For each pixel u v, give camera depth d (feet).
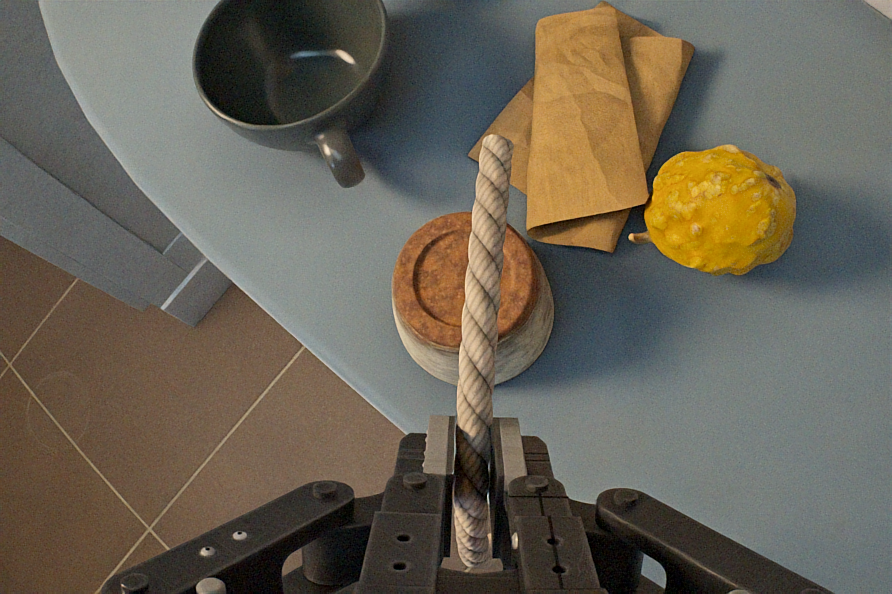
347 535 0.503
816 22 1.367
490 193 0.674
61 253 3.147
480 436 0.636
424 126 1.402
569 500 0.543
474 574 0.434
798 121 1.317
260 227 1.388
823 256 1.245
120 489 4.243
